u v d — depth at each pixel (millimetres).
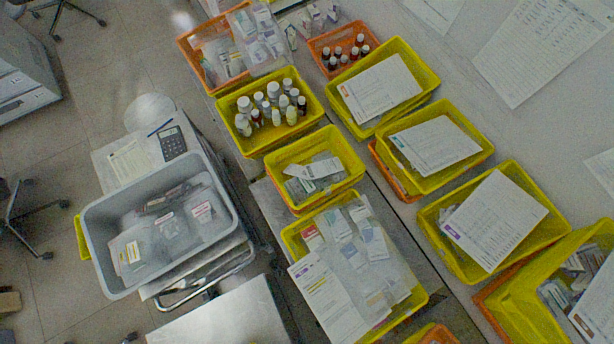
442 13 955
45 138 2081
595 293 711
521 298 755
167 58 2314
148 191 1118
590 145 760
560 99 769
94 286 1732
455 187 1174
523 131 916
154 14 2479
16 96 1933
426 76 1148
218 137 2064
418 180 1077
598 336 671
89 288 1729
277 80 1244
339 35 1455
